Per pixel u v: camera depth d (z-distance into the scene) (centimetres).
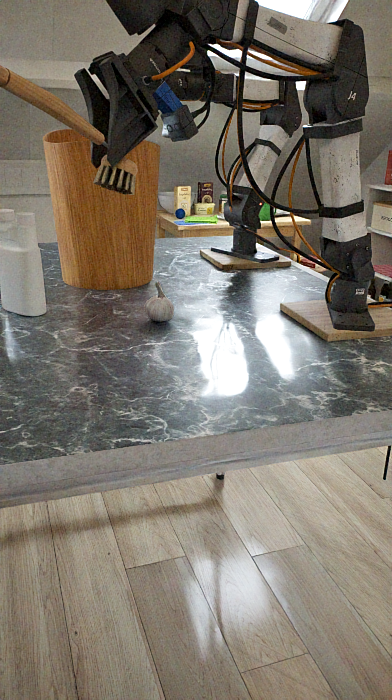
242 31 80.7
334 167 95.3
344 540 189.9
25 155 340.1
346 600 166.2
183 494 211.4
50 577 172.3
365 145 398.7
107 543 186.4
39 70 274.1
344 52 85.7
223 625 157.1
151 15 75.8
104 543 186.4
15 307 109.3
